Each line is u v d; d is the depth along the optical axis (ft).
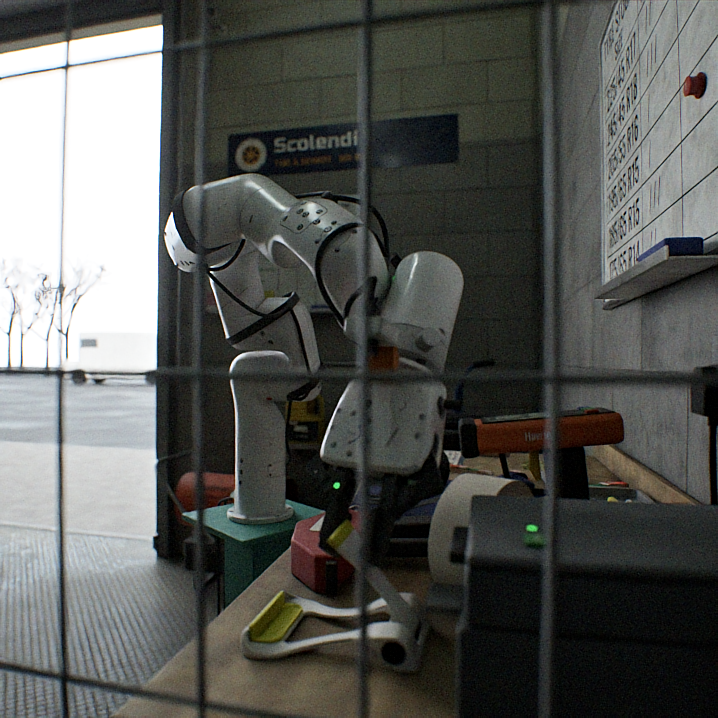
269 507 3.322
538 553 1.019
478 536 1.121
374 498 2.826
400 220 9.543
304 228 1.873
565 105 5.981
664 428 2.709
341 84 9.786
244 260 2.992
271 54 10.088
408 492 1.479
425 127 9.442
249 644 1.391
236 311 3.097
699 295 2.265
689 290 2.379
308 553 1.778
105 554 10.376
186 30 10.484
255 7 10.164
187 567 8.681
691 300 2.356
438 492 1.483
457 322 9.323
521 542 1.082
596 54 4.285
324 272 1.797
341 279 1.796
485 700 1.000
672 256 1.914
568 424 1.888
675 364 2.558
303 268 9.884
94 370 0.842
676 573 0.930
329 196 2.016
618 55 3.417
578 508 1.330
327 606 1.645
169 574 9.468
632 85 3.108
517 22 9.106
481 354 9.233
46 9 11.089
